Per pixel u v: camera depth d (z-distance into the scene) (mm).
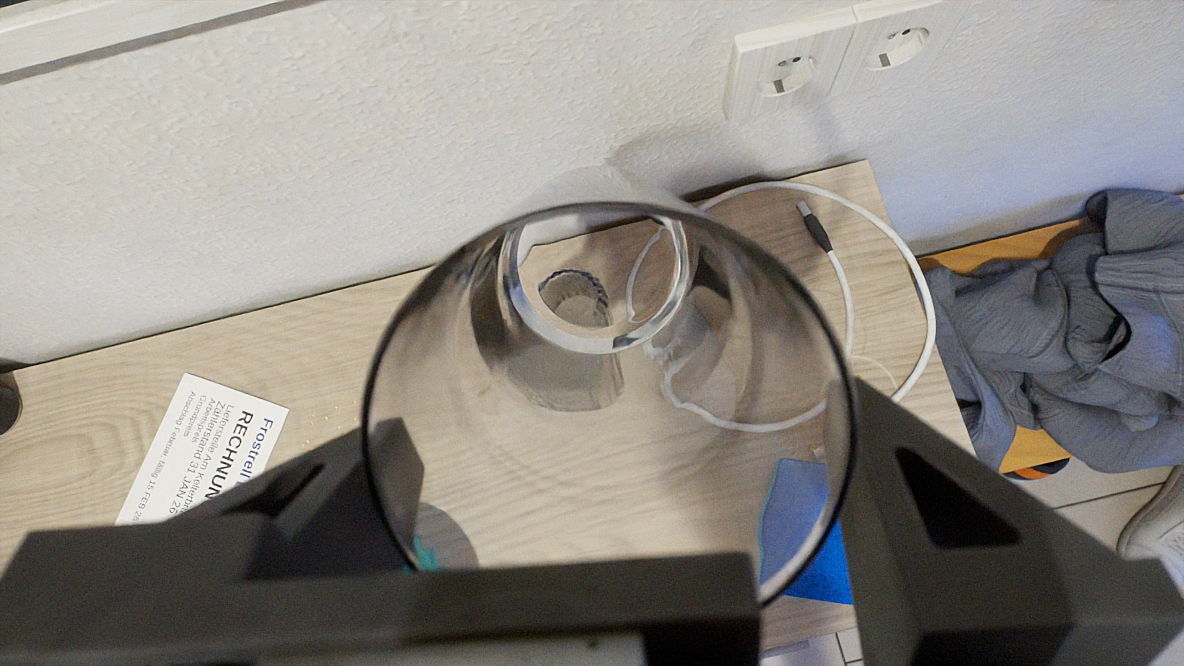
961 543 111
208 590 80
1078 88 602
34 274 505
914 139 625
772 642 529
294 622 76
